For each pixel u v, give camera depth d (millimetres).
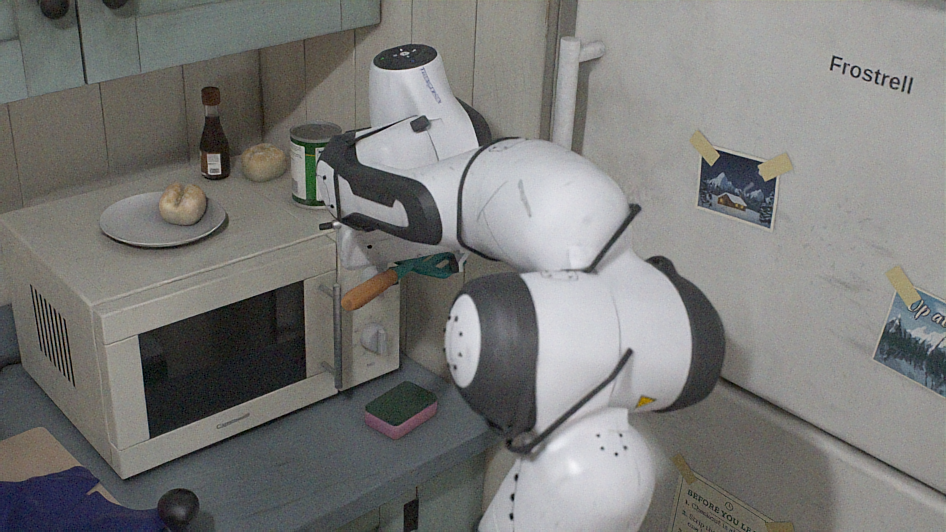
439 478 1731
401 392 1713
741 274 1254
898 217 1095
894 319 1130
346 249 1358
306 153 1656
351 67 1742
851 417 1205
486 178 957
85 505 1485
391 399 1696
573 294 841
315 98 1837
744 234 1235
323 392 1715
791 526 1310
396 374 1812
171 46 1438
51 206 1673
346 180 1131
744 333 1276
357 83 1743
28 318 1663
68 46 1345
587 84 1335
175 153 1886
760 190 1200
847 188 1126
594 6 1292
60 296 1518
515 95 1498
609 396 849
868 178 1106
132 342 1460
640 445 858
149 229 1607
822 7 1087
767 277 1230
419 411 1682
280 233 1626
